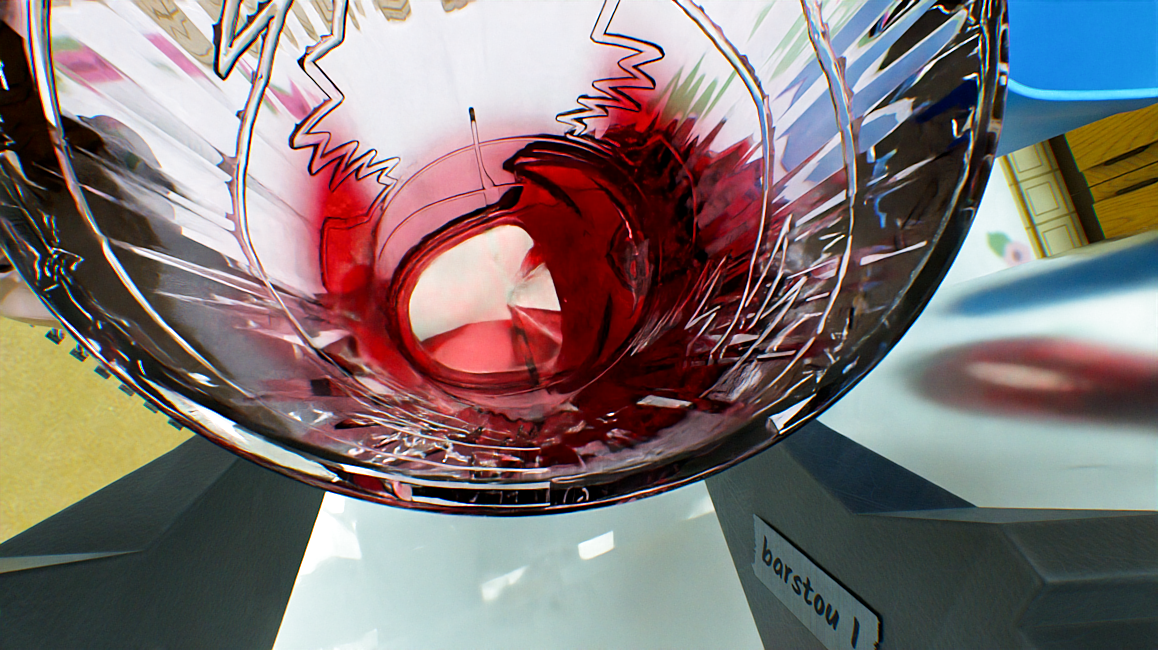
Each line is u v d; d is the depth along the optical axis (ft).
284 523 0.319
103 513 0.238
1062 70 0.560
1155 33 0.486
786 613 0.308
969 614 0.196
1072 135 3.135
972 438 0.428
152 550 0.224
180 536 0.239
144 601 0.221
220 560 0.266
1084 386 0.346
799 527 0.289
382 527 0.649
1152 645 0.175
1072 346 0.363
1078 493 0.348
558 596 0.663
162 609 0.231
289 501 0.323
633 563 0.676
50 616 0.183
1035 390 0.379
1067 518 0.190
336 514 0.645
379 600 0.641
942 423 0.459
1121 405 0.322
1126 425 0.318
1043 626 0.179
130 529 0.230
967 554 0.196
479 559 0.657
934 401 0.471
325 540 0.641
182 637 0.244
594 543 0.673
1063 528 0.184
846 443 0.301
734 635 0.680
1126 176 3.019
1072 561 0.174
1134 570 0.172
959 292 0.528
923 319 0.539
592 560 0.671
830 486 0.267
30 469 0.592
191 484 0.256
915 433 0.491
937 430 0.464
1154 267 0.341
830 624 0.270
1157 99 0.437
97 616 0.200
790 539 0.298
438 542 0.654
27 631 0.175
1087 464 0.340
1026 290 0.434
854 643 0.255
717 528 0.691
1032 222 3.528
